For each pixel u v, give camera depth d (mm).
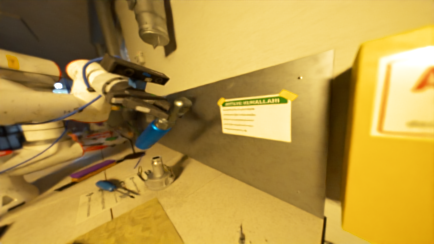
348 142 159
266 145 325
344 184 169
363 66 121
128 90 236
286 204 314
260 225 264
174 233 257
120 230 271
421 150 108
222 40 373
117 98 202
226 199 343
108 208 337
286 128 280
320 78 224
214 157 496
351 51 202
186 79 549
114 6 1105
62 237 265
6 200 354
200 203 335
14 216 331
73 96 270
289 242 228
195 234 254
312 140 252
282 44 267
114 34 1031
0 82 220
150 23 419
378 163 127
